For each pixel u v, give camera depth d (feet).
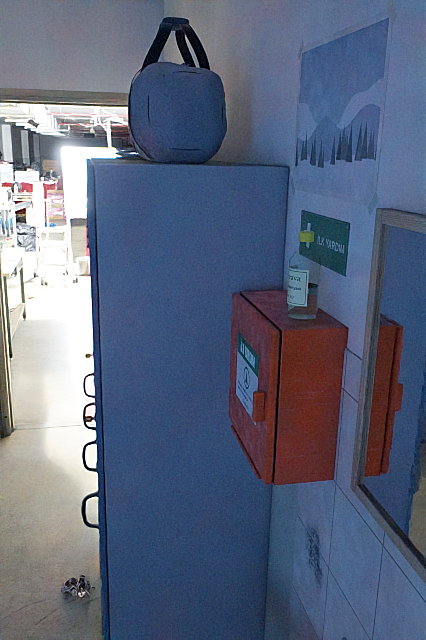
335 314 3.843
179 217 4.531
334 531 3.949
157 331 4.742
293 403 3.708
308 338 3.608
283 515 5.077
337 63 3.661
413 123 2.848
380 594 3.329
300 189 4.376
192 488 5.195
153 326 4.724
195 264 4.656
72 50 11.155
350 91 3.497
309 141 4.166
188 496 5.208
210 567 5.458
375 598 3.392
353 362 3.565
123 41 11.288
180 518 5.252
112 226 4.449
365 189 3.354
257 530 5.451
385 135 3.118
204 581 5.486
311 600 4.431
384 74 3.096
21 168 61.541
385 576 3.263
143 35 11.330
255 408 3.739
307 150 4.209
